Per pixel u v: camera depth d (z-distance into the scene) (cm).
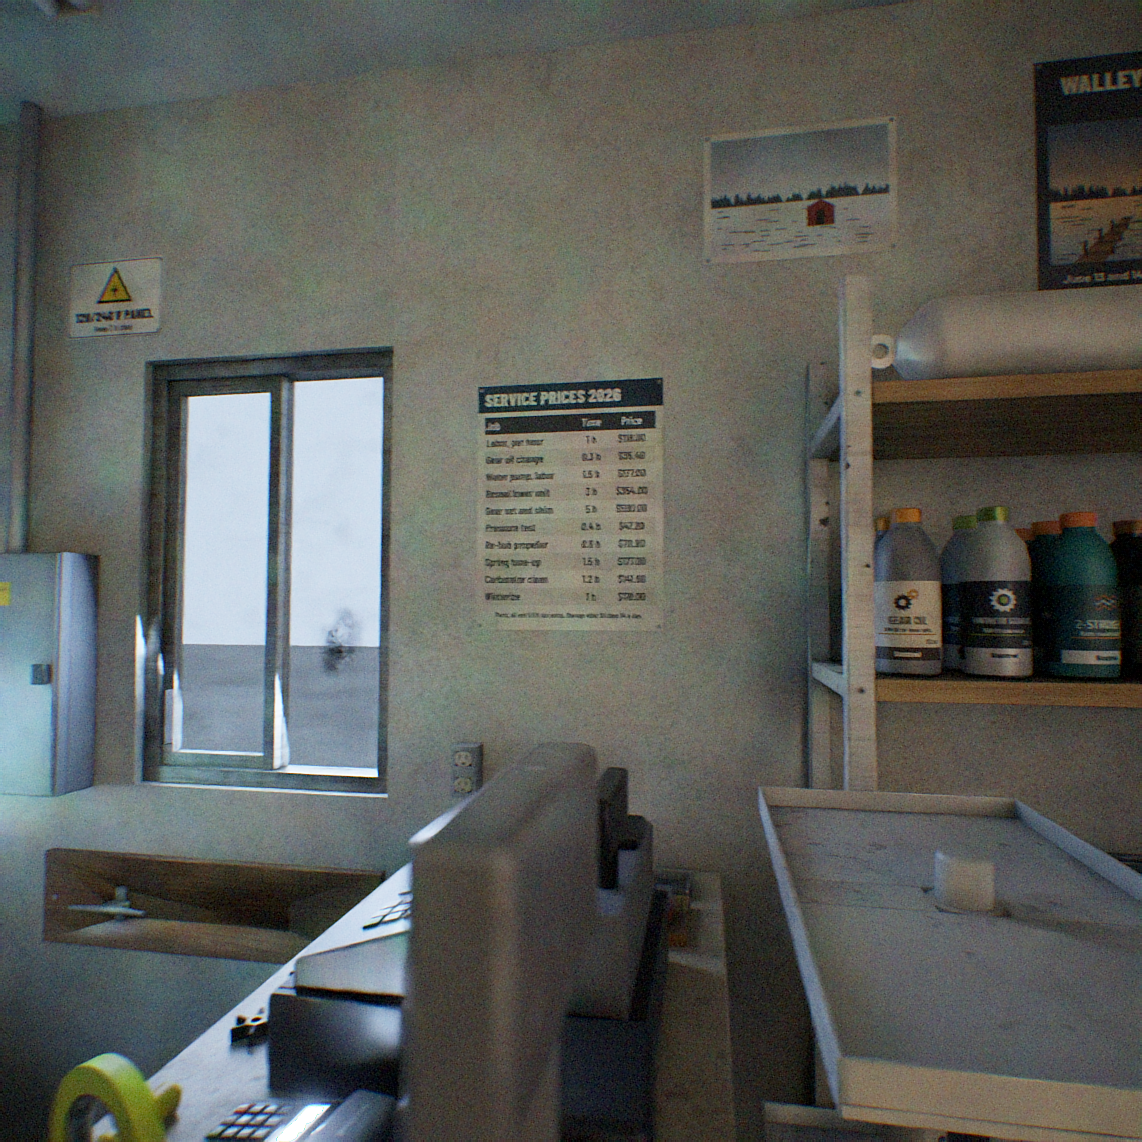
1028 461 134.0
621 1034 61.8
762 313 143.4
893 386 99.4
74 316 171.0
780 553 141.1
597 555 147.0
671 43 148.7
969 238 137.2
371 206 159.1
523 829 24.2
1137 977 49.6
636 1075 56.4
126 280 168.9
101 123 172.1
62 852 163.7
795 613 140.1
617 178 149.6
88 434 169.5
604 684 146.1
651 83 149.2
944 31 139.5
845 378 100.3
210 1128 69.7
